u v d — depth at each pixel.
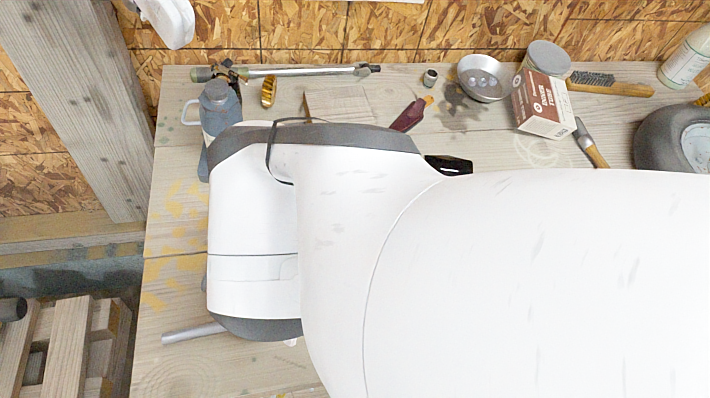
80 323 1.174
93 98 0.914
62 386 1.086
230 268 0.334
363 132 0.208
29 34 0.775
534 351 0.086
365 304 0.134
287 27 0.937
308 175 0.213
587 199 0.099
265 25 0.922
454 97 1.012
